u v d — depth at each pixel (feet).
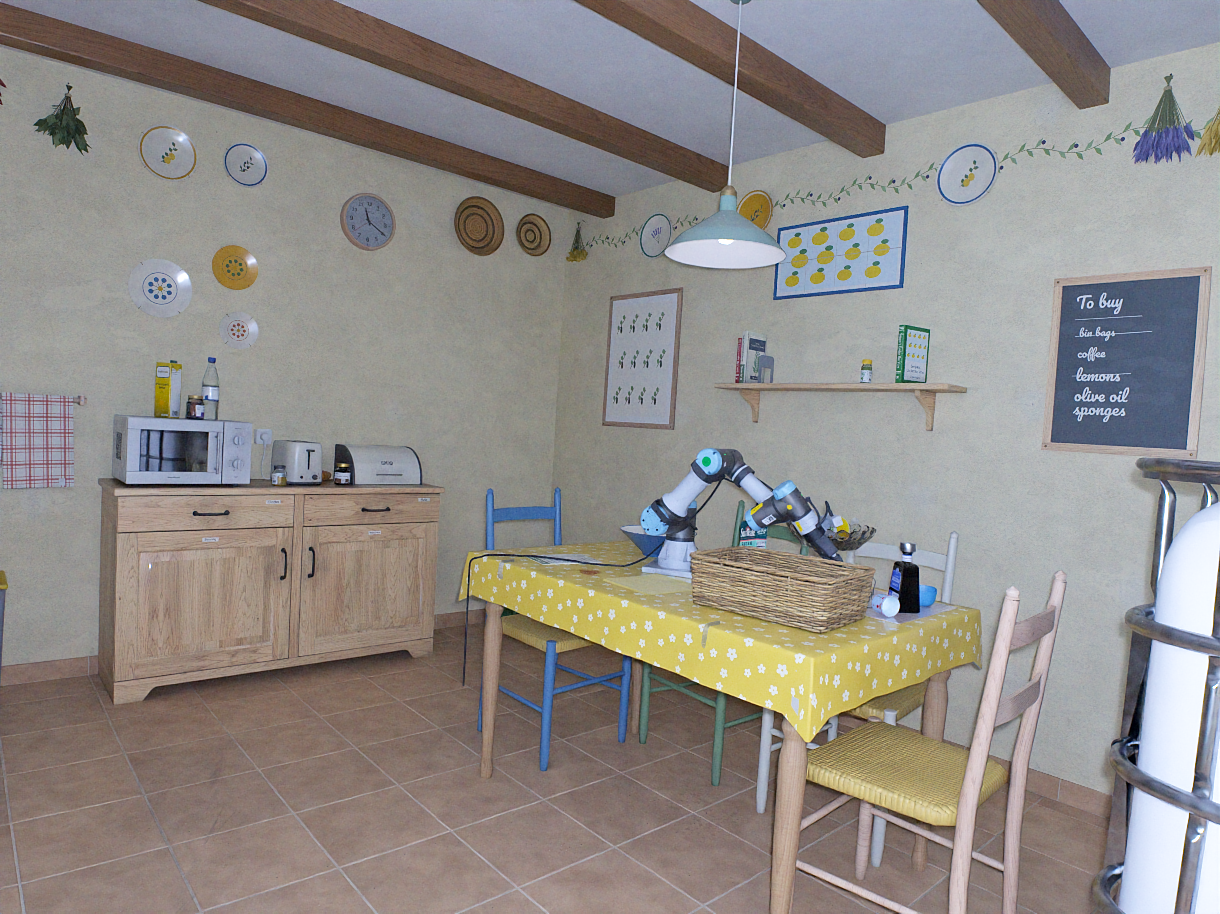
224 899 5.745
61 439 9.641
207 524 9.869
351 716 9.548
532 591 7.178
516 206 14.339
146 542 9.400
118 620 9.245
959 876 4.834
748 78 8.209
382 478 11.897
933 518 9.493
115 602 9.226
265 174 11.229
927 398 9.345
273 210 11.428
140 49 8.899
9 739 8.080
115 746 8.165
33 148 9.369
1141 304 7.779
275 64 9.330
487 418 14.274
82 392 9.963
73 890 5.660
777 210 11.365
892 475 9.920
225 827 6.764
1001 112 8.913
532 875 6.402
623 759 8.838
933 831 7.518
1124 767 3.401
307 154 11.694
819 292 10.748
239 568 10.184
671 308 12.929
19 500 9.576
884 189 10.057
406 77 9.547
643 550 8.514
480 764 8.153
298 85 9.929
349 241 12.257
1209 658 3.102
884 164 10.062
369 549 11.422
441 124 11.061
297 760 8.223
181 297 10.638
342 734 8.987
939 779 5.424
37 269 9.515
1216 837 3.075
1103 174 8.088
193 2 7.900
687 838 7.162
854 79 8.833
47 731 8.370
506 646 13.044
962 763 5.722
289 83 9.877
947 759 5.793
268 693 10.104
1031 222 8.656
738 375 11.229
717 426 12.175
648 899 6.165
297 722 9.233
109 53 8.689
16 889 5.592
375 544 11.497
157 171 10.286
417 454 13.366
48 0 7.905
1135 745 3.690
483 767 8.115
